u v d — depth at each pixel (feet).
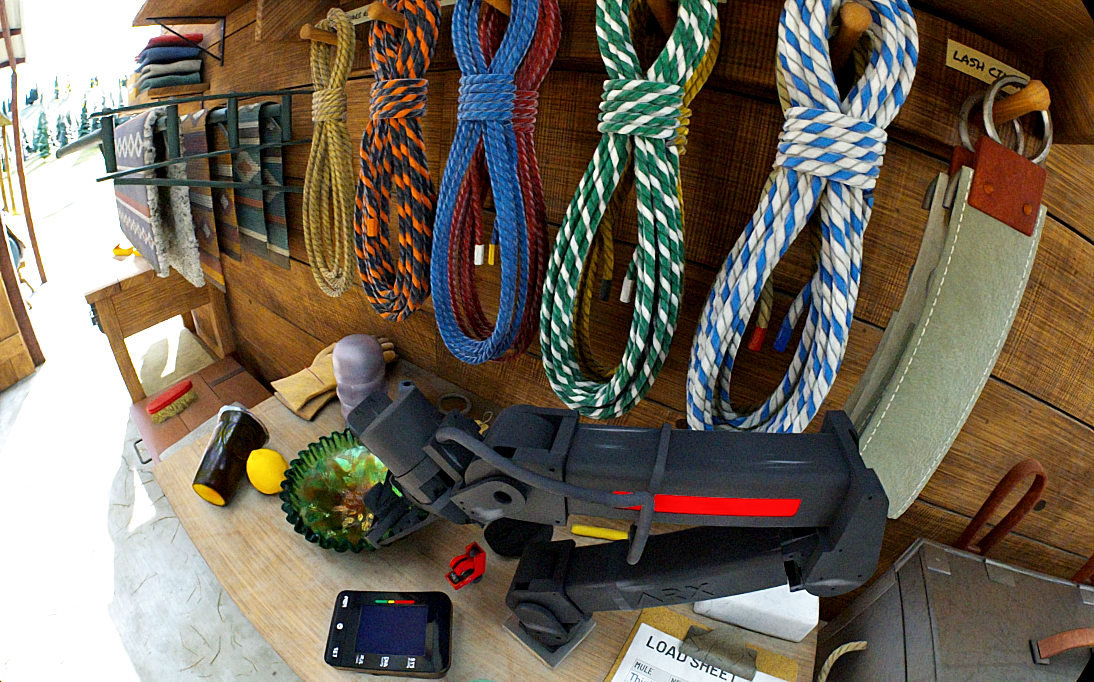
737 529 0.925
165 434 3.164
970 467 1.232
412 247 1.706
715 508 0.765
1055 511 0.938
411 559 1.558
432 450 0.921
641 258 1.170
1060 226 0.733
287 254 2.848
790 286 1.493
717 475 0.740
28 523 2.463
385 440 0.925
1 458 2.908
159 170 2.056
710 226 1.576
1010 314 0.648
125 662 1.940
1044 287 0.849
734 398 1.798
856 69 0.807
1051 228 0.765
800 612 1.238
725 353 1.211
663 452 0.805
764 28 0.942
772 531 0.857
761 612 1.280
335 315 3.184
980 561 0.919
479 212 1.530
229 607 2.979
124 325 3.260
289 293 3.501
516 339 1.689
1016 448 1.065
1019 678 0.438
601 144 1.101
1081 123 0.349
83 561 2.567
